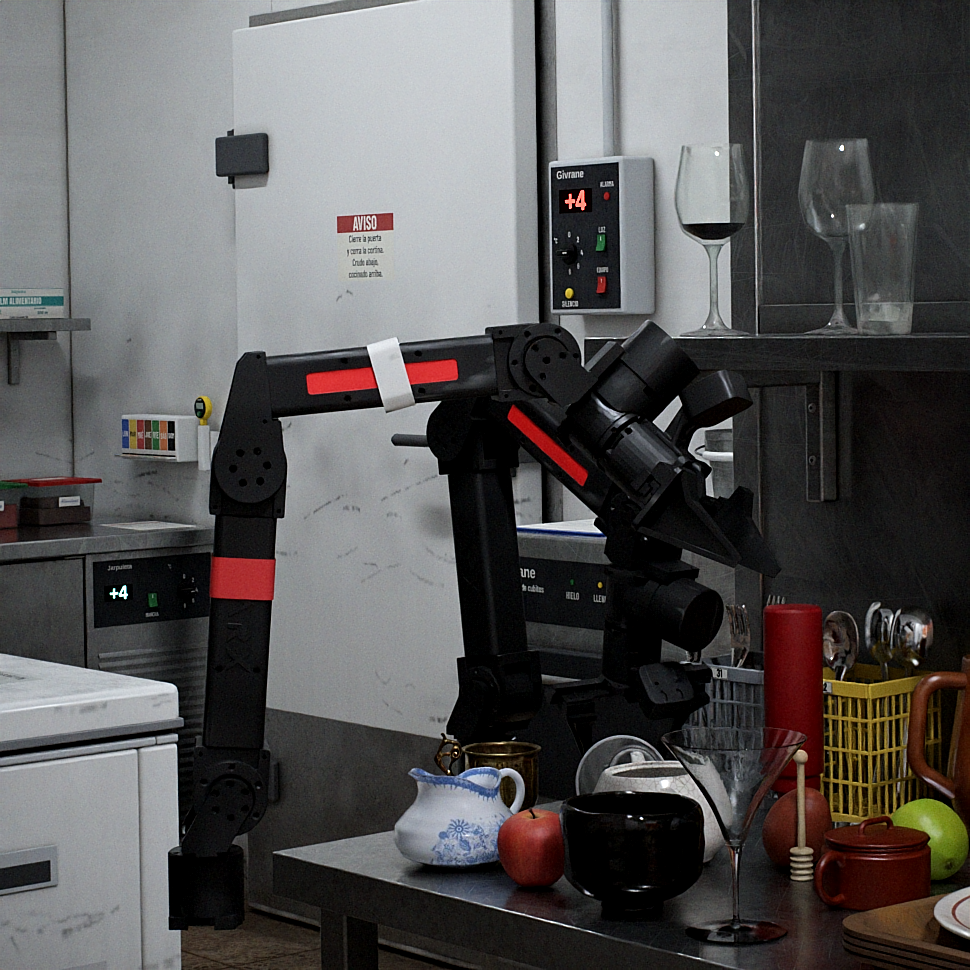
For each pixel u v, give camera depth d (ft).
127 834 11.918
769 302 9.044
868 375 8.709
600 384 7.038
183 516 20.865
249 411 6.845
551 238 16.989
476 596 8.687
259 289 19.513
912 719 7.757
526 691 8.692
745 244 9.096
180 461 20.506
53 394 22.002
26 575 19.287
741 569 9.155
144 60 21.111
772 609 8.005
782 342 7.845
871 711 8.113
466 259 17.667
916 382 8.551
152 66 21.024
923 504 8.543
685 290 16.460
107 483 21.717
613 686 8.284
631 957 6.712
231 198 20.232
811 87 8.867
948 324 8.409
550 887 7.363
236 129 19.682
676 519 6.776
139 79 21.175
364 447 18.588
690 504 6.723
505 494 8.746
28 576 19.298
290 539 19.302
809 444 8.812
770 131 9.018
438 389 6.960
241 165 19.508
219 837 6.870
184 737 20.216
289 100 19.158
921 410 8.539
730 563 6.717
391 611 18.403
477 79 17.527
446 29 17.760
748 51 9.059
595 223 16.657
